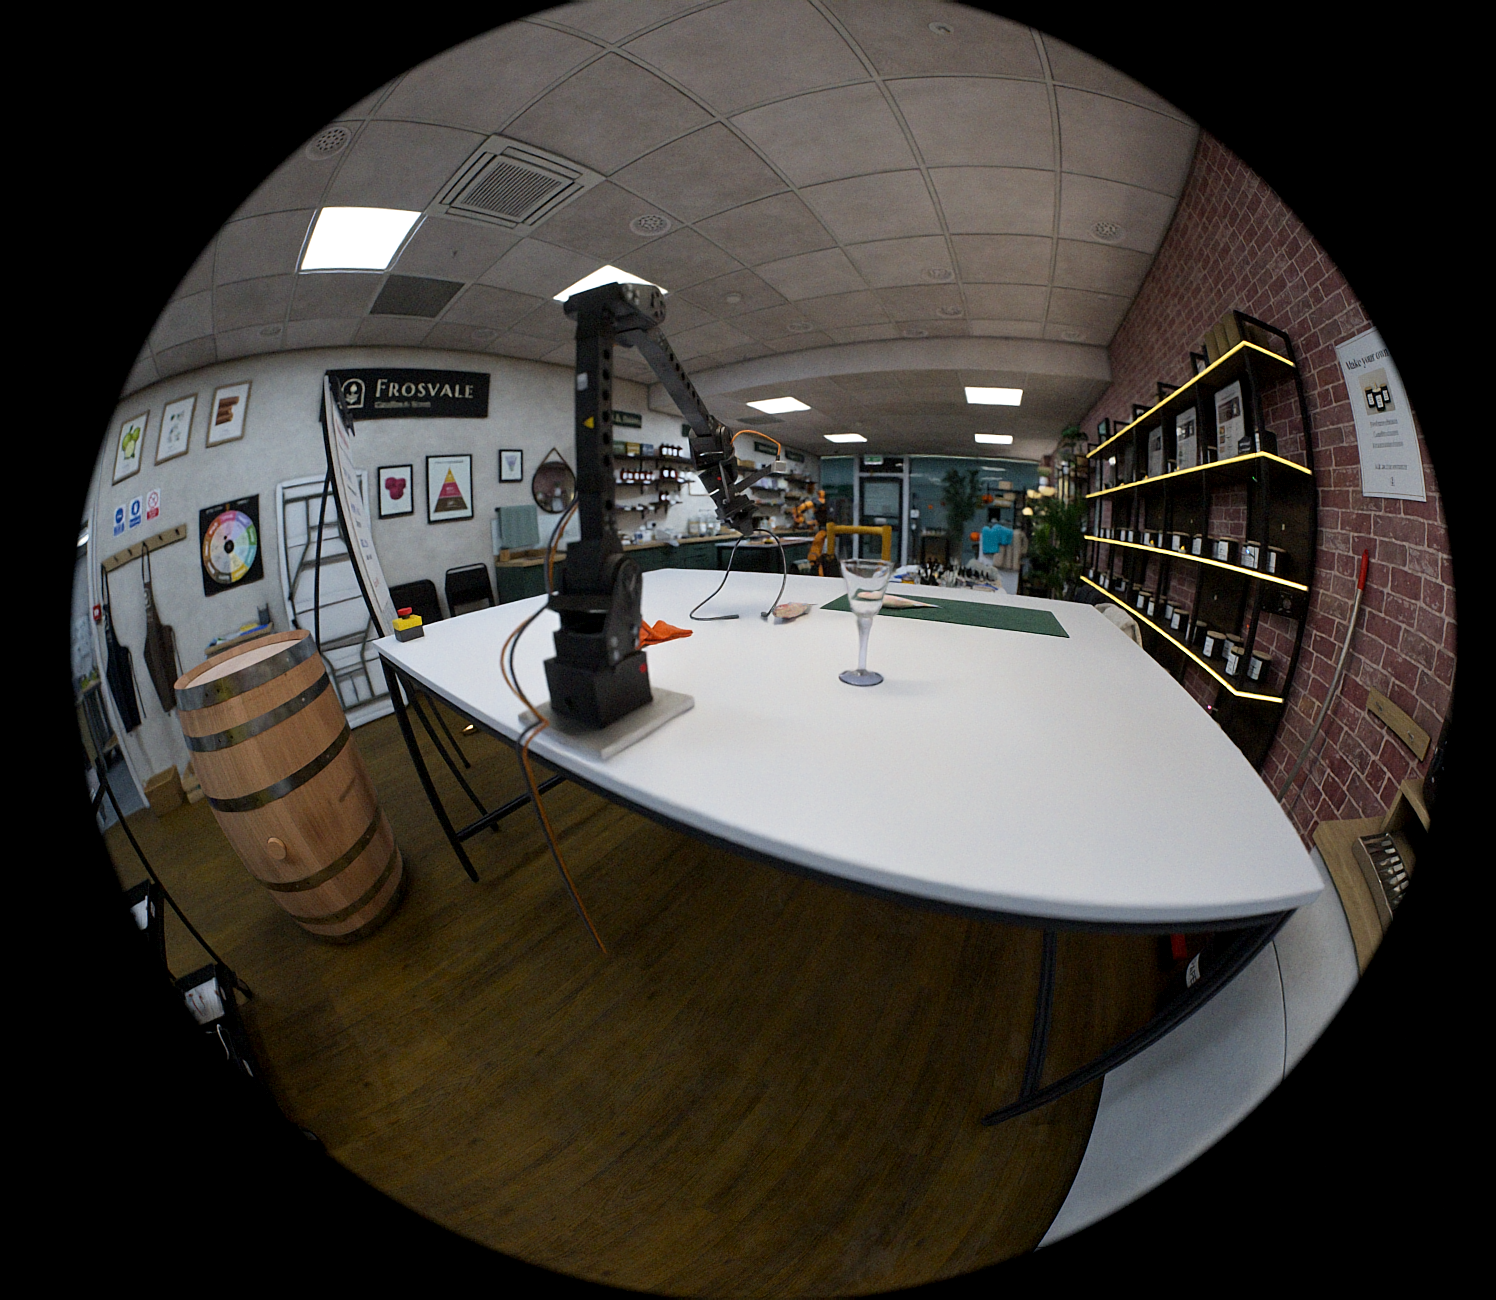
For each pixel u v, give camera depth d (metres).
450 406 2.428
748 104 0.544
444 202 0.680
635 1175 0.274
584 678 0.431
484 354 2.535
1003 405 3.638
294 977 0.371
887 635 0.826
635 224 1.358
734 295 2.262
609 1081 0.531
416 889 0.982
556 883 1.171
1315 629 0.455
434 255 1.049
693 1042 0.678
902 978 0.847
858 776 0.377
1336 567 0.343
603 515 0.443
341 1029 0.327
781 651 0.738
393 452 2.154
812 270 1.939
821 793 0.354
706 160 0.896
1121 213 0.631
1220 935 0.432
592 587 0.451
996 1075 0.484
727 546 4.909
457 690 0.557
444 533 2.717
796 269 1.934
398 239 0.772
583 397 0.396
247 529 1.217
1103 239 0.899
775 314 2.623
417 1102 0.254
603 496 0.438
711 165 0.934
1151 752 0.347
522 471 3.213
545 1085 0.472
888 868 0.263
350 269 0.760
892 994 0.800
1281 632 0.637
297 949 0.480
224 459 0.894
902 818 0.315
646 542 4.347
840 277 2.007
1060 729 0.428
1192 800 0.253
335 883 0.644
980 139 0.556
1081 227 0.890
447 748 1.927
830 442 6.998
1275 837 0.155
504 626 0.943
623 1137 0.378
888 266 1.802
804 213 1.332
